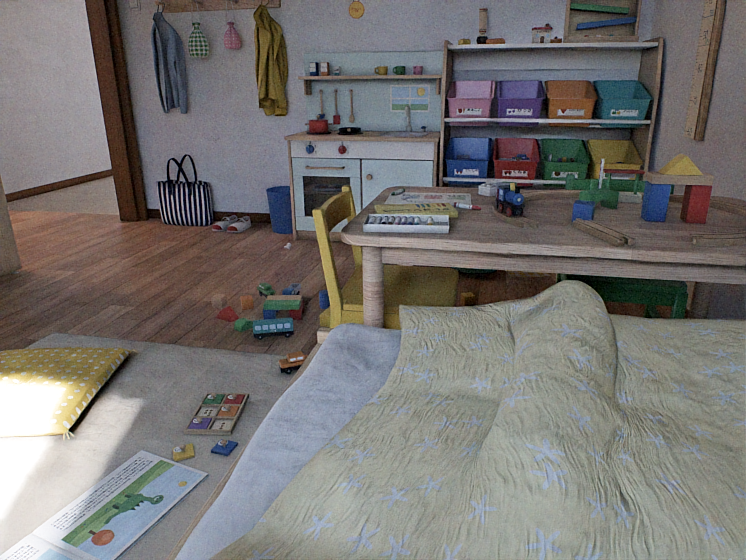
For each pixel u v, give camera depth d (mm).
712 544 472
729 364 773
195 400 1427
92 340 1765
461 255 1125
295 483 566
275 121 3016
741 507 514
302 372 1037
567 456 539
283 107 2896
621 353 796
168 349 1702
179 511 1054
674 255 982
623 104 2293
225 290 2197
